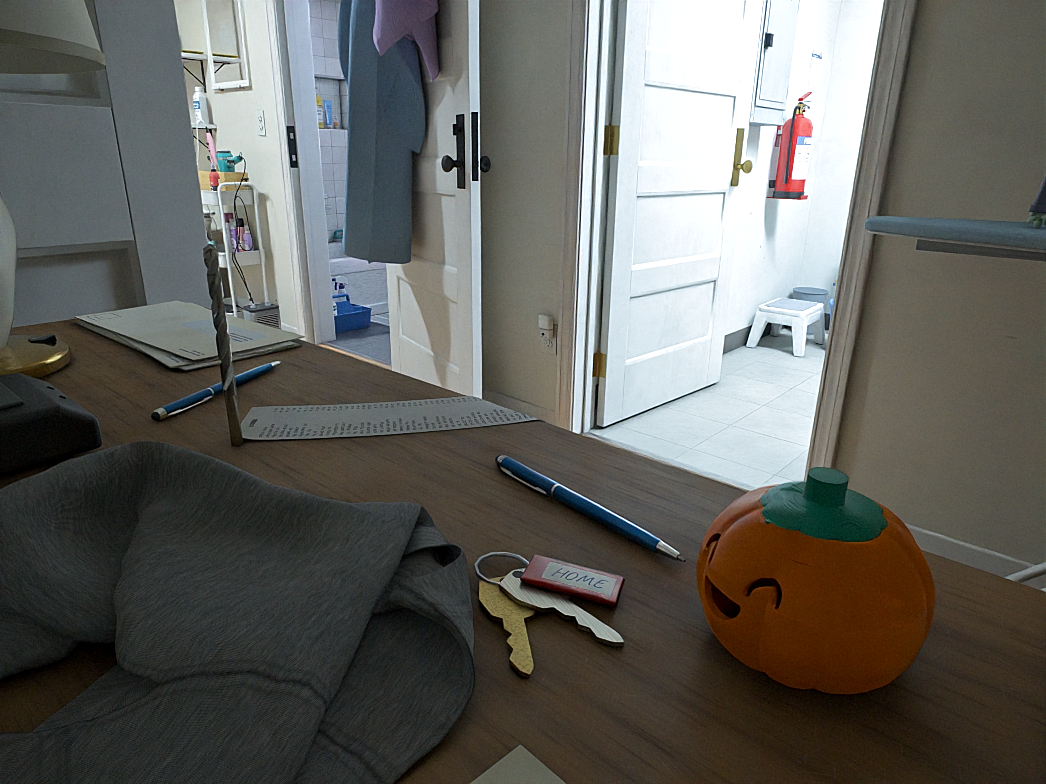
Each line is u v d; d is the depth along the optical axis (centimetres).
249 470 37.8
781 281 393.2
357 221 242.3
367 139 235.7
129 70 83.4
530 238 238.2
